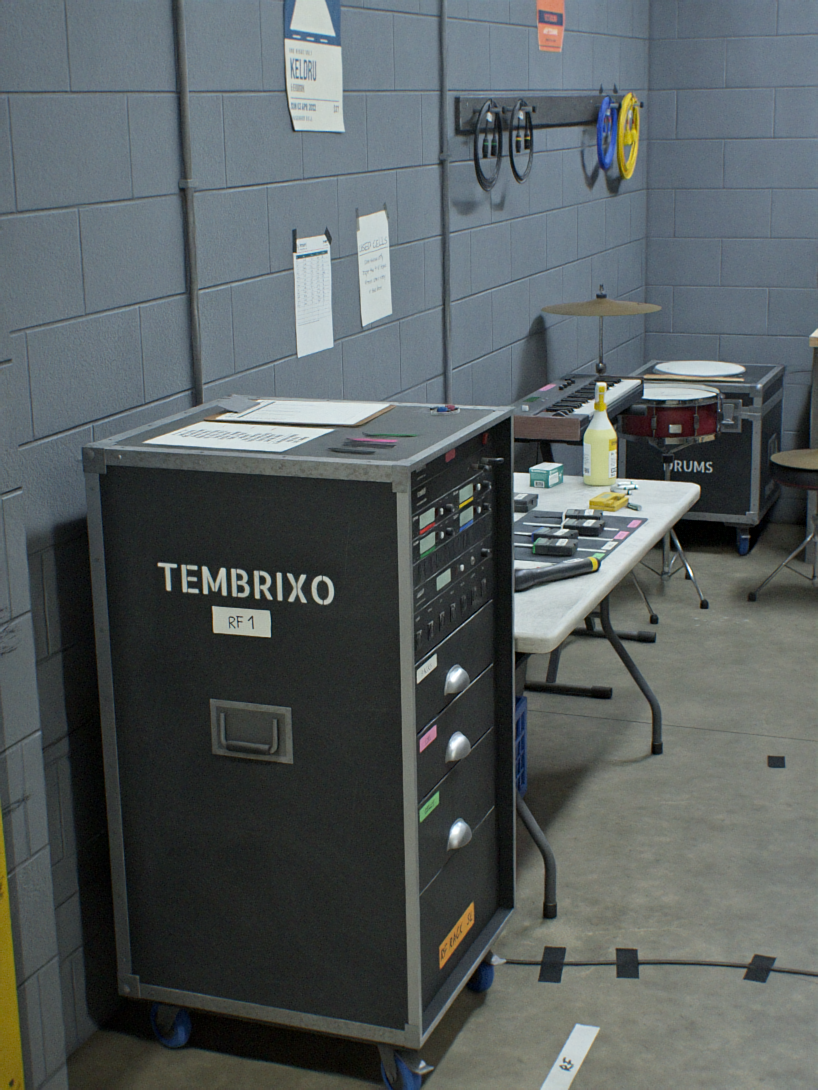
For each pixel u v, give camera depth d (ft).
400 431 10.421
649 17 23.646
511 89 18.276
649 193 24.217
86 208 10.654
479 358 17.910
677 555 23.079
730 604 20.807
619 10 22.166
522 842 14.261
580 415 16.950
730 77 23.454
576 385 18.584
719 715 17.088
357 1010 10.376
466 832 10.894
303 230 13.644
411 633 9.645
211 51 12.018
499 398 18.632
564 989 11.893
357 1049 11.193
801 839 14.207
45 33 10.106
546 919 12.913
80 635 10.938
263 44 12.760
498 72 17.838
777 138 23.425
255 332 12.972
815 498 22.280
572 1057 11.039
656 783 15.428
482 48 17.320
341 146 14.223
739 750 16.165
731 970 12.104
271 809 10.254
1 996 9.168
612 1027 11.394
